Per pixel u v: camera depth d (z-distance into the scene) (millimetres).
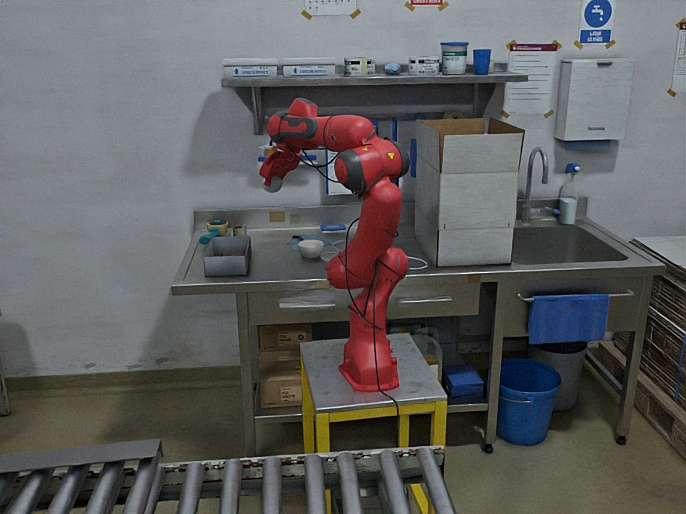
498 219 2361
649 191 3050
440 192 2304
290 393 2529
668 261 2714
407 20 2702
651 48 2834
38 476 1321
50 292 2941
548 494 2401
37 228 2842
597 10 2759
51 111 2690
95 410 2962
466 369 2689
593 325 2426
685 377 2644
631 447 2667
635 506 2339
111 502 1307
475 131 2645
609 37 2800
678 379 2687
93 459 1337
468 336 3125
